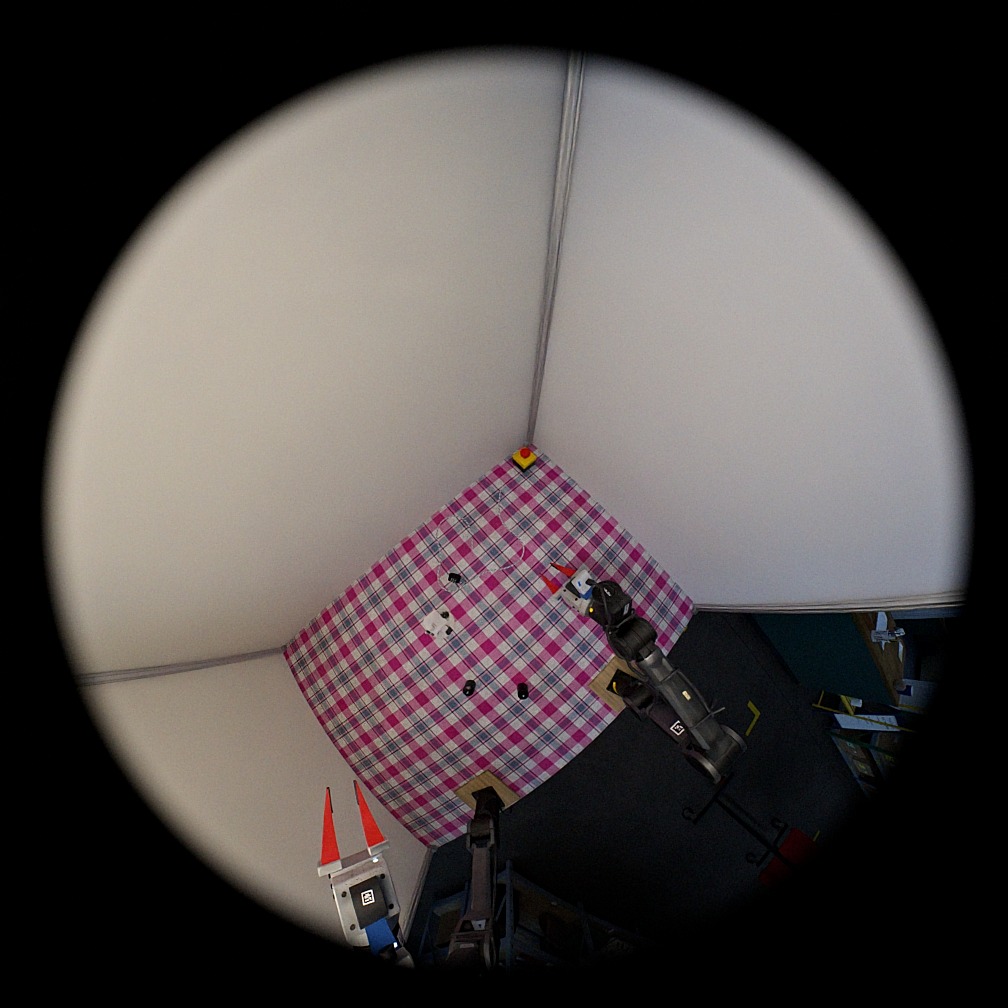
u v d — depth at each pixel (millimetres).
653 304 248
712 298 178
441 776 446
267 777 217
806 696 895
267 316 128
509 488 820
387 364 289
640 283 236
